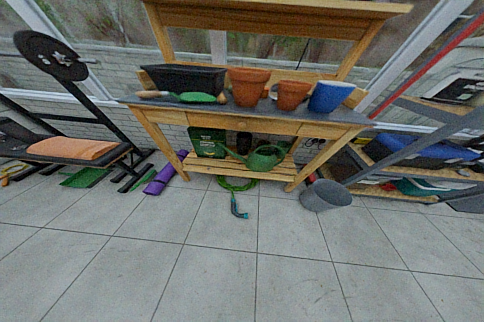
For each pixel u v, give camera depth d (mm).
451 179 732
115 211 870
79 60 577
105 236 753
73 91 707
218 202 972
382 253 777
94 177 1074
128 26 4052
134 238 756
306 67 1713
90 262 661
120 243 732
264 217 904
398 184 1089
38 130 1283
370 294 634
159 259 687
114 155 777
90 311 540
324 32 511
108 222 814
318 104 463
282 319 556
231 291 612
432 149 645
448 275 715
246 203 980
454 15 489
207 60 1764
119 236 759
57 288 584
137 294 585
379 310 595
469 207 1075
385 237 851
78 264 651
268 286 633
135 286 604
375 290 647
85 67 680
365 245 805
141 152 1230
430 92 590
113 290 590
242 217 871
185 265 675
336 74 624
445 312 603
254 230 832
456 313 603
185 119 532
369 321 567
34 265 638
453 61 1538
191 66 603
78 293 576
